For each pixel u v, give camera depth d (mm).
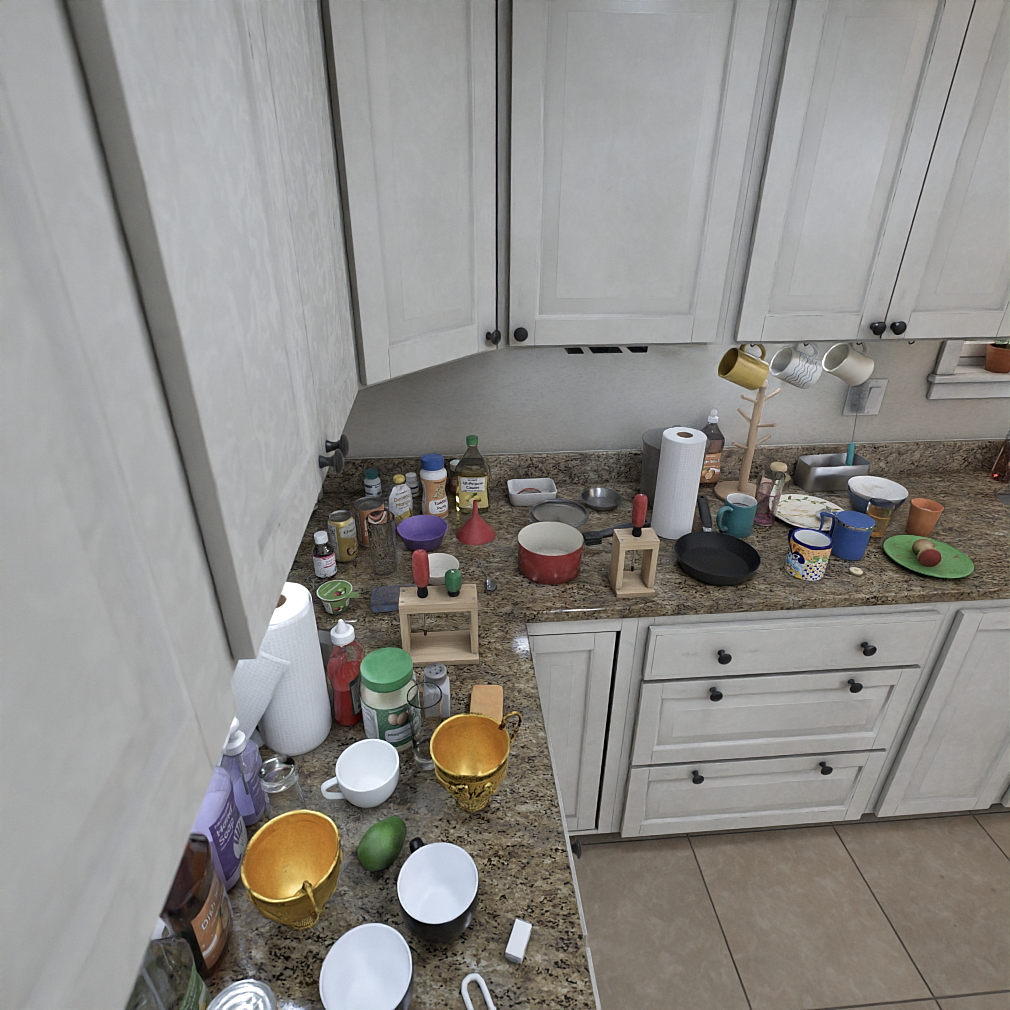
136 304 382
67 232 282
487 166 1242
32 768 248
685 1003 1524
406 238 1146
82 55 329
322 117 899
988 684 1615
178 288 396
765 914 1706
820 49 1228
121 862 310
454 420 1862
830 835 1908
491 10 1136
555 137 1258
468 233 1268
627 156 1281
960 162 1344
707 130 1275
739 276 1430
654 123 1258
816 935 1659
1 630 234
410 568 1556
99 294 306
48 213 269
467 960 788
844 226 1379
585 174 1290
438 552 1621
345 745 1080
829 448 1987
